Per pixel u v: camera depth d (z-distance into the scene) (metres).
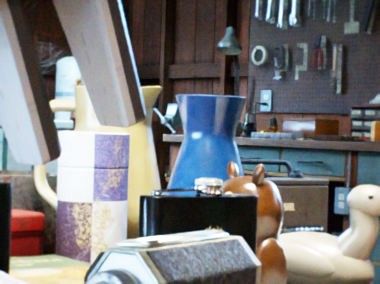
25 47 0.311
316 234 0.966
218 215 0.668
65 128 6.191
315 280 0.944
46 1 6.979
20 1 0.308
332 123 5.367
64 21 0.348
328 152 4.922
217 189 0.670
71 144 1.053
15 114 0.324
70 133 1.053
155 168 1.179
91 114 1.154
